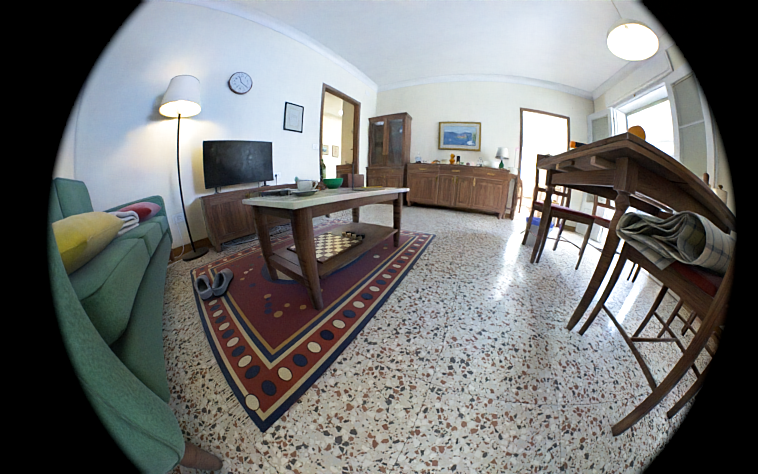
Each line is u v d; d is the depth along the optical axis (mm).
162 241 481
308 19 879
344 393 319
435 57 1801
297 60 1335
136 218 261
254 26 618
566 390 218
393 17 1020
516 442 151
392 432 230
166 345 219
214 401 174
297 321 536
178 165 636
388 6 838
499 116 2249
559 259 1059
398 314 624
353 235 976
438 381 358
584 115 1401
